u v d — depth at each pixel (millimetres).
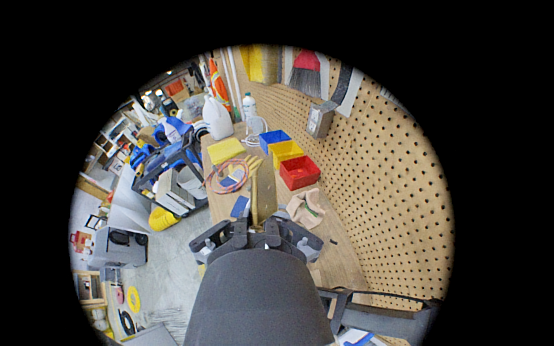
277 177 472
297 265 53
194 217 1441
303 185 435
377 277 280
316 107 170
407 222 149
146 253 1388
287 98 302
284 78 224
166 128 540
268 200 141
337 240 387
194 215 1449
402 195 143
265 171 162
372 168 193
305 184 432
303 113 296
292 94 265
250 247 96
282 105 361
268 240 91
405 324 75
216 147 530
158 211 1330
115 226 843
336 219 407
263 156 513
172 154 620
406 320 76
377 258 271
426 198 89
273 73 190
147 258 1366
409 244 153
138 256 1189
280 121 462
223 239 136
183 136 679
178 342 1029
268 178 150
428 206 89
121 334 1011
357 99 111
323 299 204
